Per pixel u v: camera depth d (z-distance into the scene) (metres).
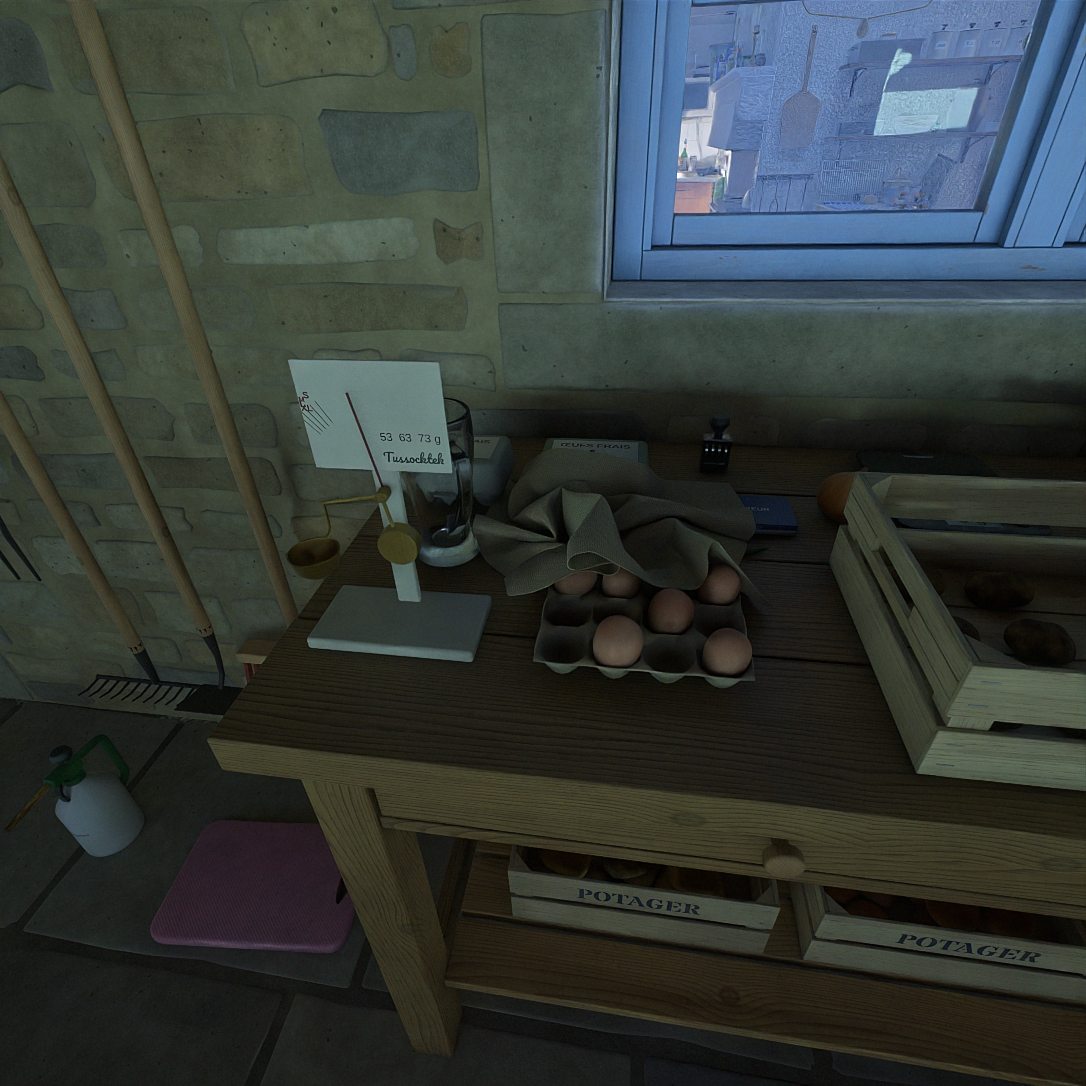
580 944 0.967
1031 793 0.452
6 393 1.141
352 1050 1.040
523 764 0.486
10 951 1.185
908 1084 0.984
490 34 0.731
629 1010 0.892
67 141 0.872
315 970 1.142
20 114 0.865
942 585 0.602
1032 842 0.430
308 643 0.597
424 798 0.593
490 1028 1.061
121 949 1.183
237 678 1.529
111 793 1.298
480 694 0.548
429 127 0.794
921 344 0.852
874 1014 0.880
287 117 0.816
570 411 0.990
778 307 0.854
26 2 0.789
